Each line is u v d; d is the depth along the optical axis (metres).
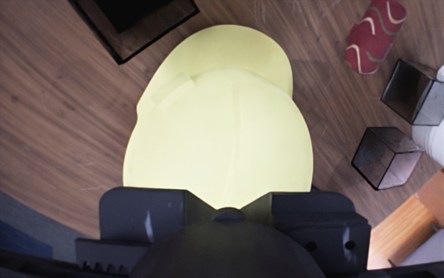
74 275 0.087
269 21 0.373
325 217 0.102
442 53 0.539
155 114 0.322
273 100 0.313
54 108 0.316
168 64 0.333
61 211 0.388
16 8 0.243
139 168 0.312
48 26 0.270
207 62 0.345
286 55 0.409
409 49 0.497
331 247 0.095
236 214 0.083
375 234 2.926
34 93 0.296
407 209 2.936
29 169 0.336
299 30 0.396
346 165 0.593
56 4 0.262
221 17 0.346
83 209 0.403
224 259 0.056
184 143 0.287
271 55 0.389
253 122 0.287
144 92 0.334
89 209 0.407
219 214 0.083
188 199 0.111
